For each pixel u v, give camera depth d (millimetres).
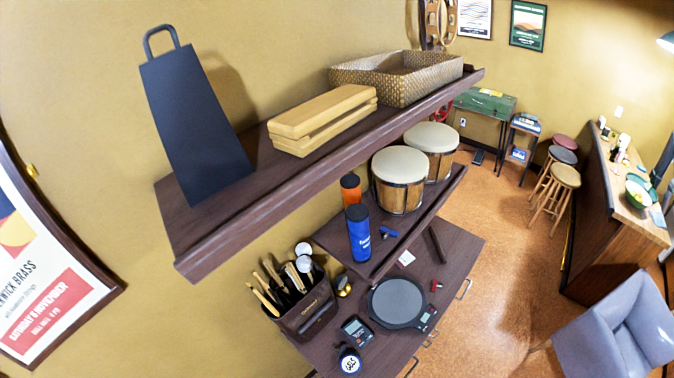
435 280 845
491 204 2211
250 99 394
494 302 1465
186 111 209
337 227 695
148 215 328
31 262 151
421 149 701
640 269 653
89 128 208
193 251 186
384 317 751
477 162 2707
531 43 1733
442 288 822
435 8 561
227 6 282
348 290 850
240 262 528
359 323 750
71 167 201
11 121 98
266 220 234
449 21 696
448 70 455
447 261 908
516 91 2196
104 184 252
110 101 220
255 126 413
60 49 127
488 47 2137
